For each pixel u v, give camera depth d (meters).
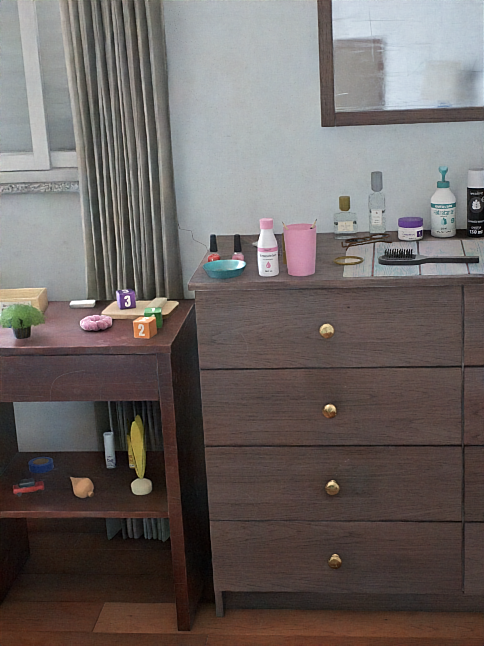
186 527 2.847
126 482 2.973
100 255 3.096
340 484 2.774
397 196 3.032
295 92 2.986
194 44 2.980
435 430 2.708
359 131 2.995
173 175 3.042
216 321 2.693
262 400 2.735
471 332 2.632
